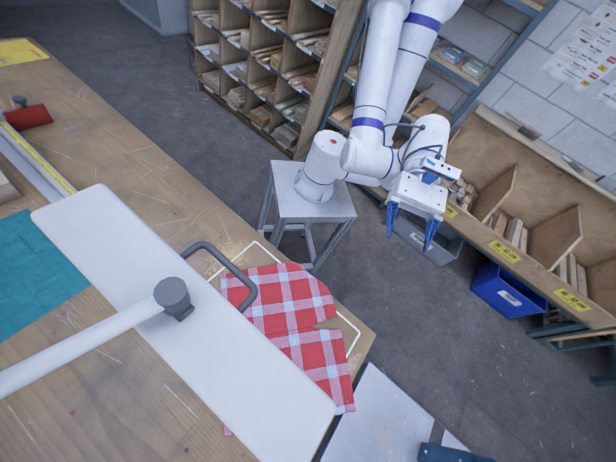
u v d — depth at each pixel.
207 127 2.333
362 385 0.672
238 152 2.269
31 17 2.483
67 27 2.555
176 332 0.259
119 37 2.710
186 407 0.548
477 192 2.209
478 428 1.552
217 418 0.553
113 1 3.052
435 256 2.138
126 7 3.052
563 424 1.723
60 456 0.462
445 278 2.143
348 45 1.774
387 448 0.610
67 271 0.624
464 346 1.837
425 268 2.141
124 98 2.237
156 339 0.252
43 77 0.943
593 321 1.661
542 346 2.022
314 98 1.882
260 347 0.274
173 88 2.500
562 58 1.518
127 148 0.875
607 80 1.468
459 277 2.195
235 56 2.266
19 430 0.465
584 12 1.383
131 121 2.115
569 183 1.808
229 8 1.935
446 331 1.863
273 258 0.802
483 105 1.846
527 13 1.196
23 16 2.457
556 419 1.728
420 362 1.678
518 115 1.784
